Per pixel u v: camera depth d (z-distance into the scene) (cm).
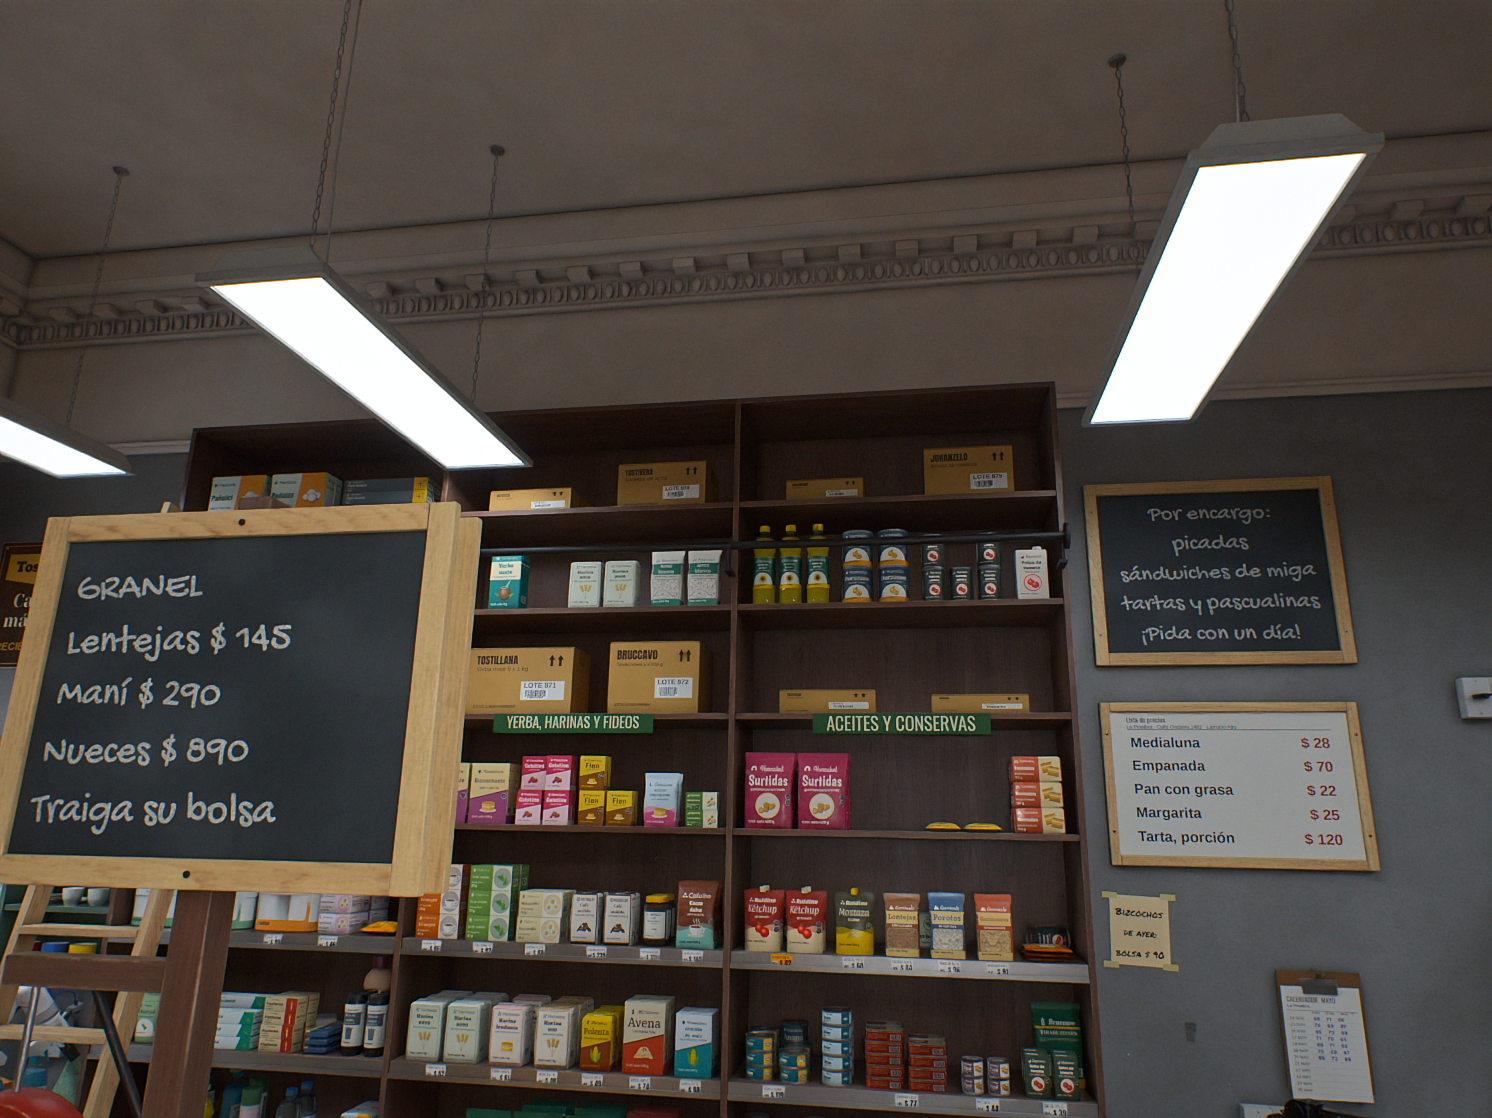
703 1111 304.3
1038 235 354.9
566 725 307.2
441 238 387.7
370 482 343.8
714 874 322.2
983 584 299.6
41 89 321.7
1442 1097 275.1
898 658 330.6
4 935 339.2
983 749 318.4
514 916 300.7
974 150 342.9
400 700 100.3
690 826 294.6
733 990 285.4
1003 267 358.9
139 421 409.8
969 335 358.2
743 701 315.2
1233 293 217.5
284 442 367.1
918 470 346.6
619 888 326.1
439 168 357.4
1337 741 302.1
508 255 382.5
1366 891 291.2
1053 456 304.9
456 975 327.6
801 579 311.8
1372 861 291.1
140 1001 269.8
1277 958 290.5
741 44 298.0
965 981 301.6
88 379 420.0
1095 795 310.5
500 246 382.0
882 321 365.4
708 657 326.3
